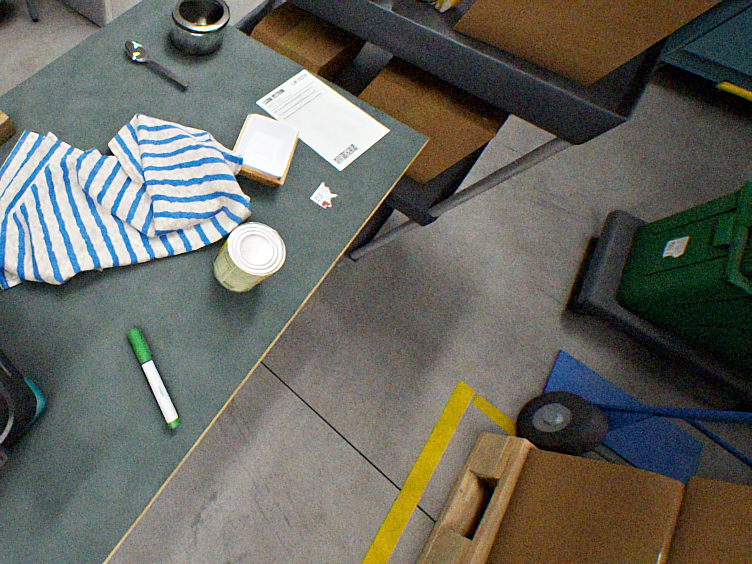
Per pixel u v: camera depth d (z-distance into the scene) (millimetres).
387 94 797
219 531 1029
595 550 733
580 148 1569
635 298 1091
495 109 731
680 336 1080
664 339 1085
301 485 1071
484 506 1020
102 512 428
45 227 574
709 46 1503
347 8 677
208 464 1100
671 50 1588
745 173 1493
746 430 1101
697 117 1625
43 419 473
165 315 528
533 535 836
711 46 1499
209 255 567
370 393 1173
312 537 1017
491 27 599
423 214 853
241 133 626
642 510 718
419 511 1036
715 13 1512
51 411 477
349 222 586
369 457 1097
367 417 1143
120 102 714
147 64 759
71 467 449
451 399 1159
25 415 400
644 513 713
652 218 1416
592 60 546
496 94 601
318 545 1009
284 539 1017
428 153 818
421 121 781
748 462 824
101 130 684
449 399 1159
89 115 701
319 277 547
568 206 1448
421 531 1017
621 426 952
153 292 544
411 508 1040
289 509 1046
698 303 982
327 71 929
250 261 459
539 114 578
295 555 1001
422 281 1330
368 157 640
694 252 1020
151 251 559
